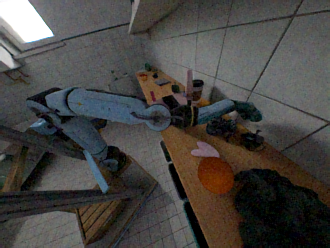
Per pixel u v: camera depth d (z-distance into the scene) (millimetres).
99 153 483
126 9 1232
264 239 124
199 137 314
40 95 244
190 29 382
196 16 328
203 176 180
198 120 215
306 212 132
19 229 928
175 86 532
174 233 742
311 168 186
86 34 1257
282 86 189
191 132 335
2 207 201
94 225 632
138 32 889
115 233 688
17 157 375
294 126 192
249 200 154
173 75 750
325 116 149
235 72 276
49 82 1459
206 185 175
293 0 137
